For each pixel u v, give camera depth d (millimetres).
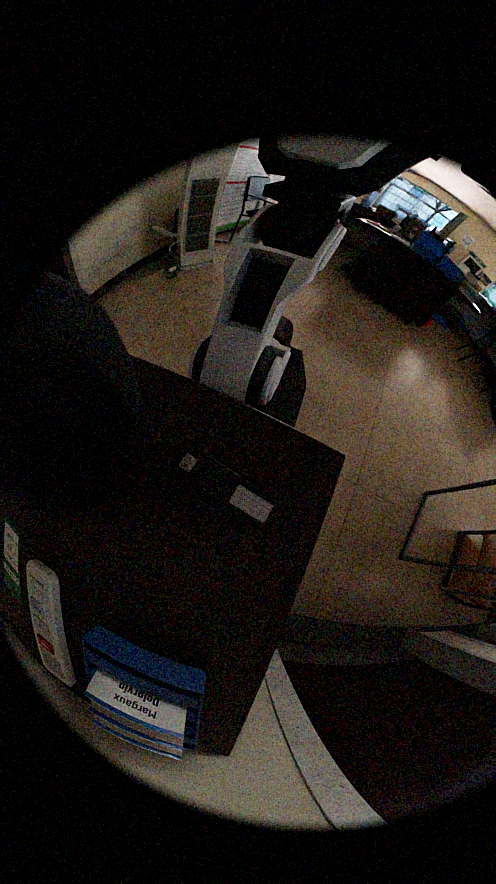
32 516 68
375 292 1464
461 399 1822
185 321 869
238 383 353
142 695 67
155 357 785
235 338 299
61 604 69
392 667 745
